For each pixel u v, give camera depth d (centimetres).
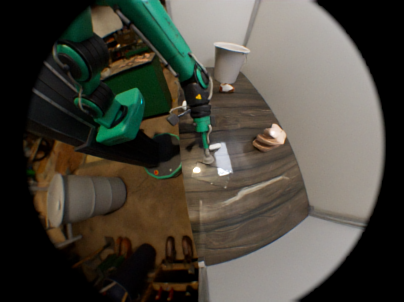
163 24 6.6
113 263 31.0
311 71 20.3
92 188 45.8
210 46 54.2
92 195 43.0
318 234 14.0
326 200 20.0
